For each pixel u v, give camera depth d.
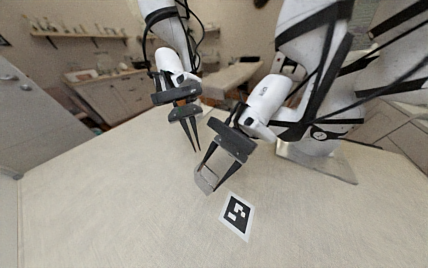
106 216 0.333
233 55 2.920
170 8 0.287
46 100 0.932
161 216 0.325
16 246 0.288
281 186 0.374
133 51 2.137
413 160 0.541
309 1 0.158
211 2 2.503
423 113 0.569
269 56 2.507
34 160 0.979
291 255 0.253
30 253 0.278
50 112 0.969
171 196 0.368
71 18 1.440
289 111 0.275
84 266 0.256
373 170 0.401
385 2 0.203
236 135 0.196
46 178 0.449
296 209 0.321
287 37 0.195
